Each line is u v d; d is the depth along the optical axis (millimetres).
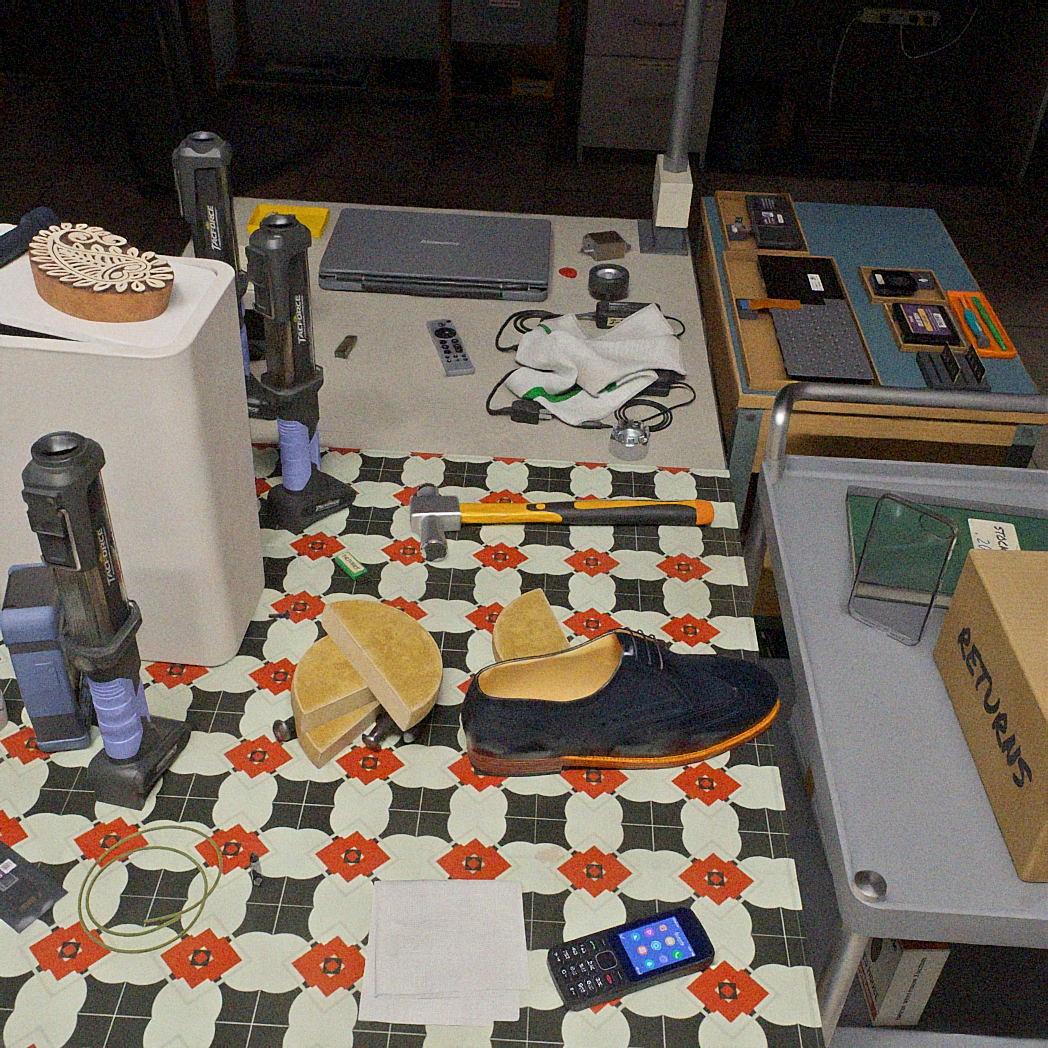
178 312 978
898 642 1156
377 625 1070
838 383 1366
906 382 1528
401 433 1479
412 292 1755
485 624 1209
